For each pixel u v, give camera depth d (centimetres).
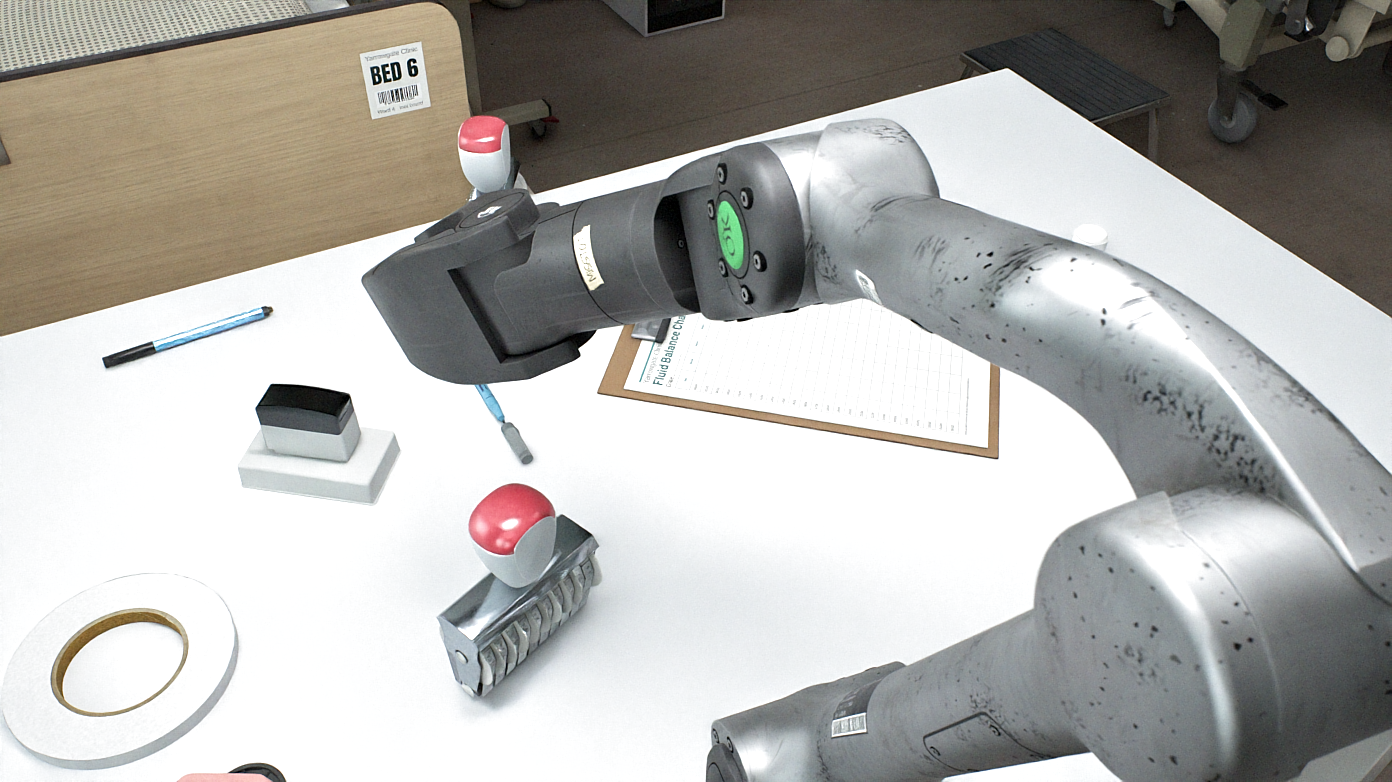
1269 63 305.8
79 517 82.5
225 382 93.3
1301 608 23.3
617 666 74.0
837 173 39.8
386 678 73.0
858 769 48.5
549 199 114.0
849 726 47.9
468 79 250.1
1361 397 94.4
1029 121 127.1
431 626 76.0
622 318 54.3
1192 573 23.5
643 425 90.5
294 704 71.5
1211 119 274.9
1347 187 260.8
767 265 40.7
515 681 73.0
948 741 38.8
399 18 120.1
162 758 68.7
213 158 120.0
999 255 30.8
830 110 282.9
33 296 120.1
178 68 112.6
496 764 68.8
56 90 108.5
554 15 319.9
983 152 122.1
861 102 286.1
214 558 79.9
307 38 116.8
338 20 117.1
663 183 51.4
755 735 55.5
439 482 85.6
